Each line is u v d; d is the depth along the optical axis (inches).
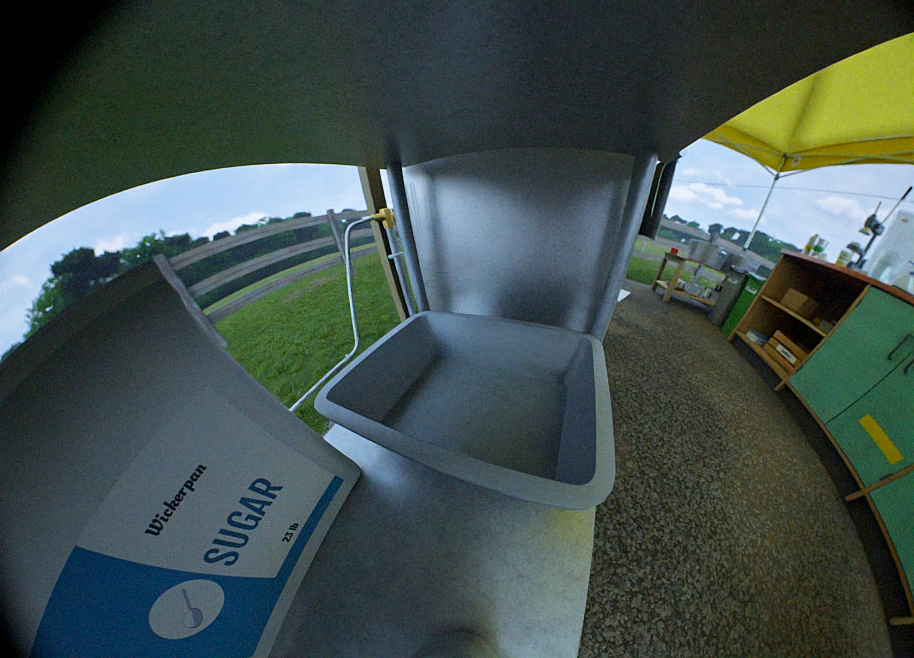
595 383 11.15
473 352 19.02
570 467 10.36
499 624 6.39
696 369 37.75
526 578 7.99
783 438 23.14
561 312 20.87
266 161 3.89
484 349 18.47
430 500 10.68
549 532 9.69
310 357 37.65
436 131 6.95
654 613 10.84
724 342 51.38
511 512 10.48
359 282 88.96
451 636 5.39
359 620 5.57
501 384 17.93
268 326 56.70
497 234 16.43
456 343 18.90
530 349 17.16
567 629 6.18
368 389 13.15
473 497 11.02
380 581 7.15
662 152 6.83
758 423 26.13
